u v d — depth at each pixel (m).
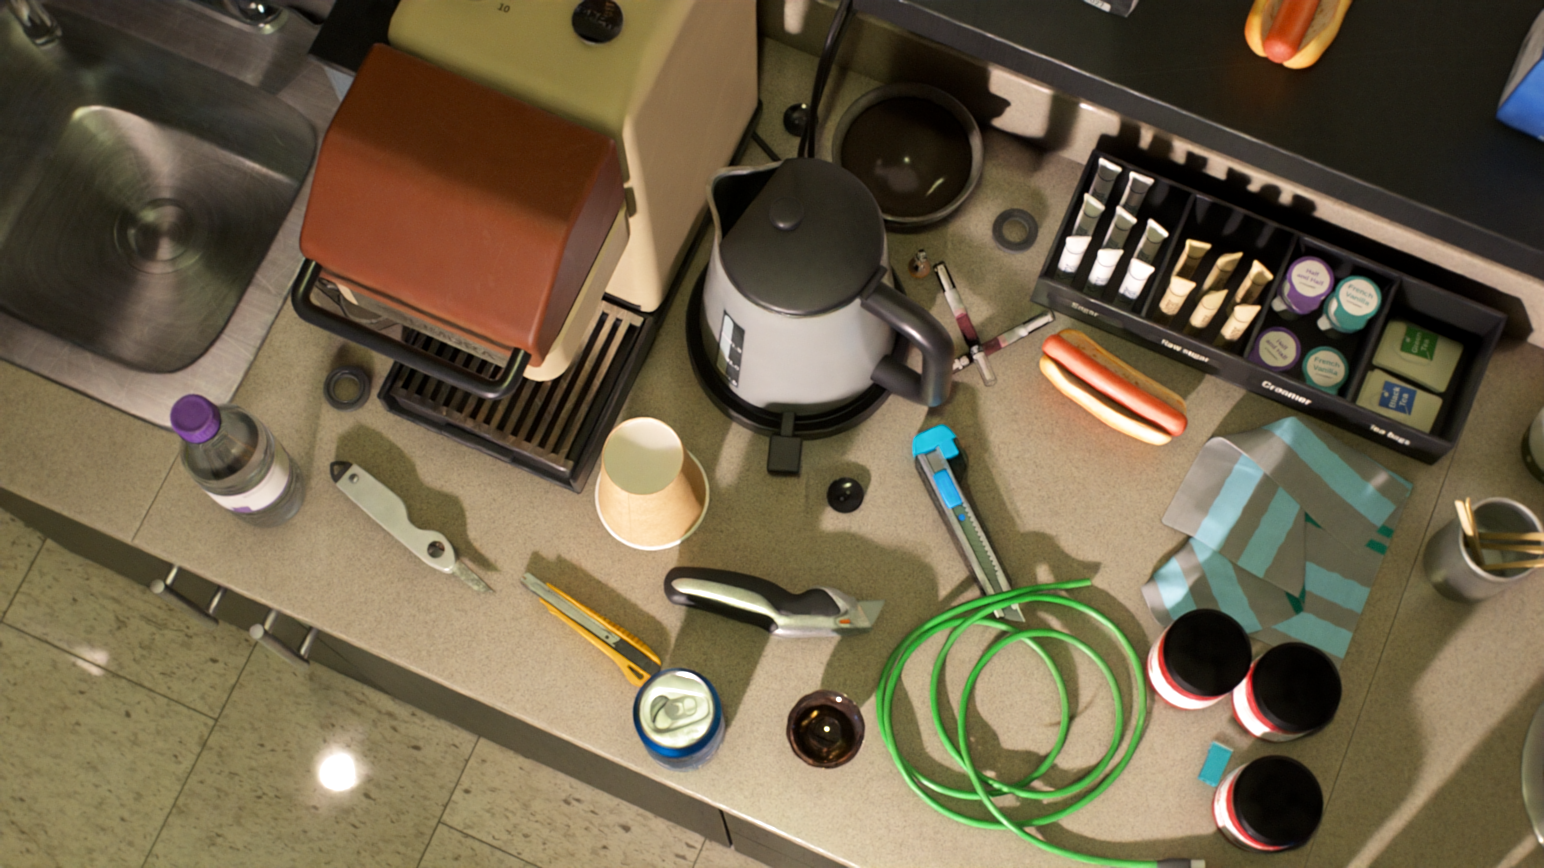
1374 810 1.508
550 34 1.254
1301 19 1.088
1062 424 1.589
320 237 1.257
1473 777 1.515
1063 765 1.518
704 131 1.460
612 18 1.252
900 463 1.581
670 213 1.462
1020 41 1.128
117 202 1.800
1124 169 1.572
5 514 2.521
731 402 1.576
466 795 2.426
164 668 2.469
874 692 1.533
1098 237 1.626
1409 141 1.111
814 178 1.407
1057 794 1.506
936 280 1.621
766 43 1.678
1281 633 1.543
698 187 1.521
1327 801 1.511
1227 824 1.466
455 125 1.233
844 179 1.408
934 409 1.593
